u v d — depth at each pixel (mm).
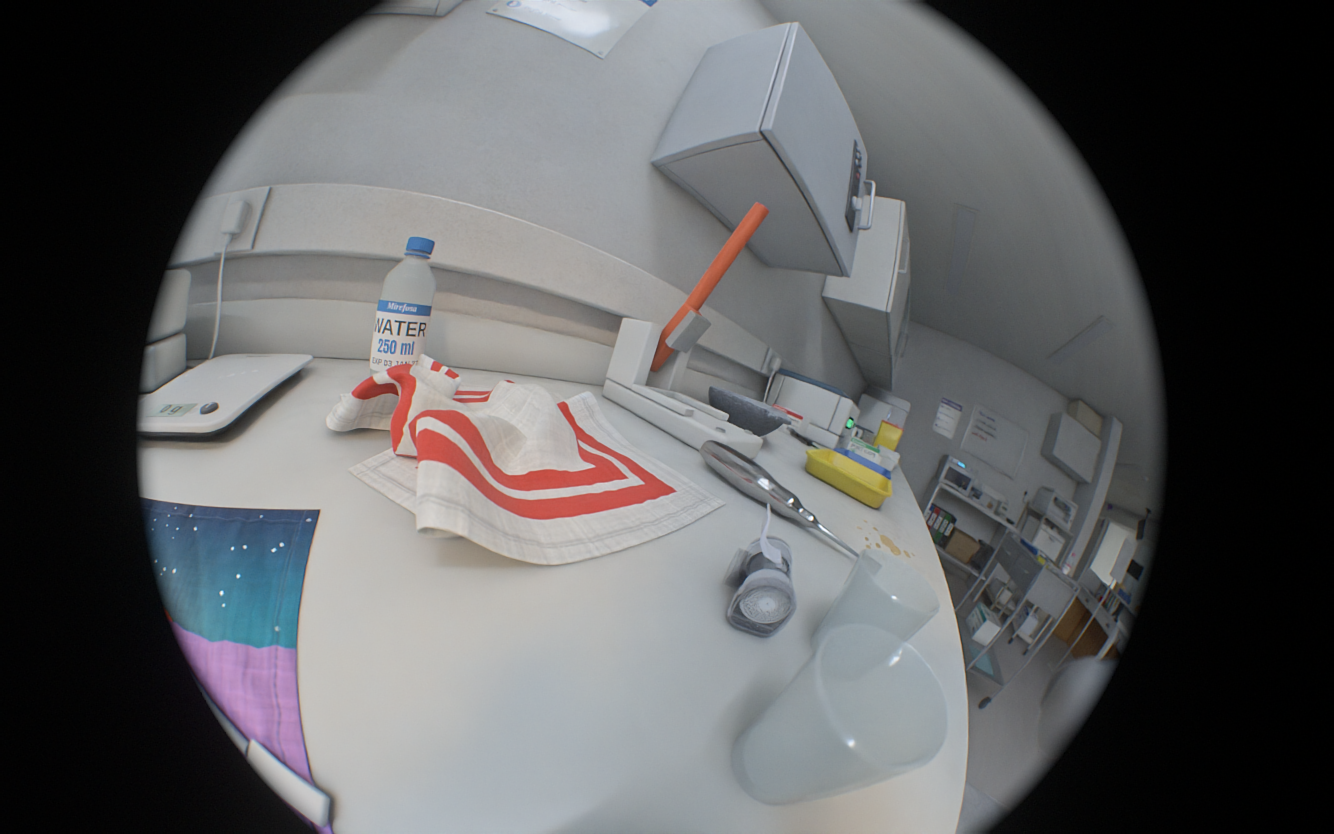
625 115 320
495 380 361
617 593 106
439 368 215
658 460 264
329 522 68
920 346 2485
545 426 182
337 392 161
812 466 388
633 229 463
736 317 762
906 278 1081
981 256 862
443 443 101
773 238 558
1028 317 855
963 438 2129
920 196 845
